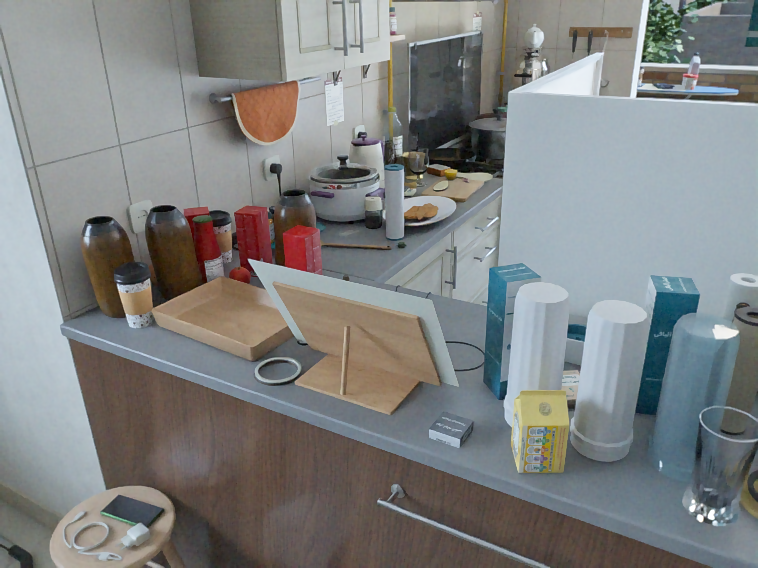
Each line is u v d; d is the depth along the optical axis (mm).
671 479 1121
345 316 1322
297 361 1480
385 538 1385
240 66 1862
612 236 1722
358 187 2290
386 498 1336
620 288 1765
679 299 1177
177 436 1647
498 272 1274
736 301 1269
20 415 2064
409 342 1285
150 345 1586
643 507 1063
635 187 1646
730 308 1284
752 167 1504
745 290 1250
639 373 1113
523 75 3710
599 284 1789
